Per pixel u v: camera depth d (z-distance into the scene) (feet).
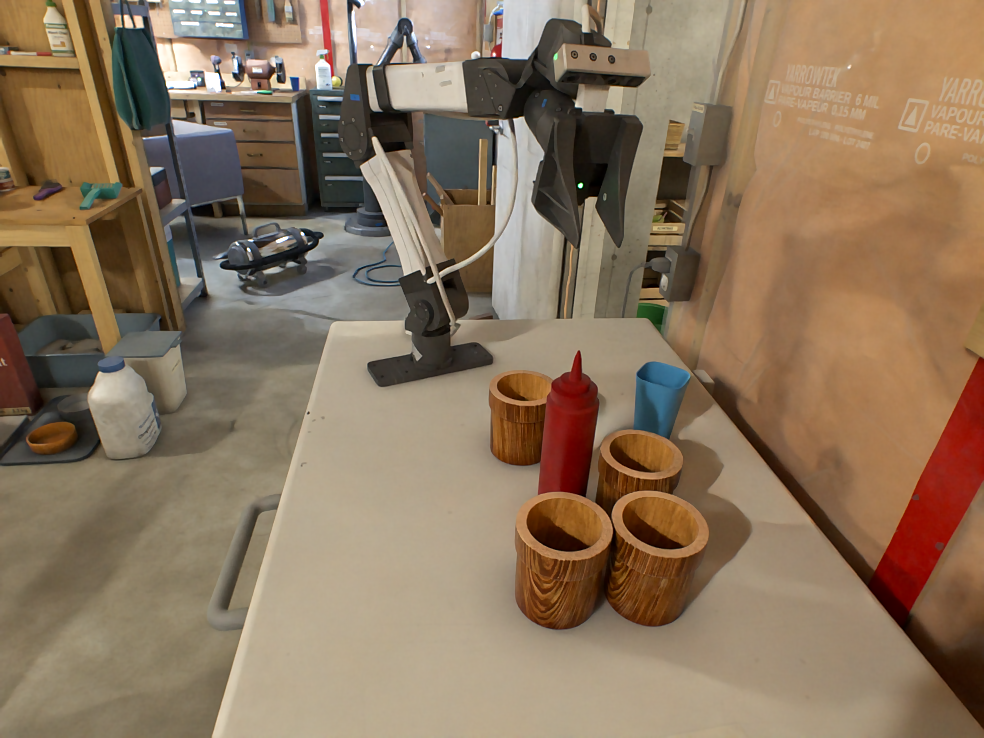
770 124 3.103
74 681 4.560
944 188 2.121
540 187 2.057
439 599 1.915
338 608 1.869
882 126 2.386
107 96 8.107
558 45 2.059
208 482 6.599
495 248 10.535
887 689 1.709
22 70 7.859
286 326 10.114
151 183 8.677
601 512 1.841
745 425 3.407
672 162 10.440
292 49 15.827
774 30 3.098
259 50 15.786
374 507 2.272
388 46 13.453
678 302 4.300
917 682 1.732
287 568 1.998
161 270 9.054
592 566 1.706
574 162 2.042
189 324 10.022
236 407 7.913
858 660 1.787
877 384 2.459
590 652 1.772
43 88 7.984
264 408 7.921
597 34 2.106
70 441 6.986
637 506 1.925
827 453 2.724
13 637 4.860
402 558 2.057
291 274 12.246
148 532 5.918
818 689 1.700
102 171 8.558
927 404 2.215
